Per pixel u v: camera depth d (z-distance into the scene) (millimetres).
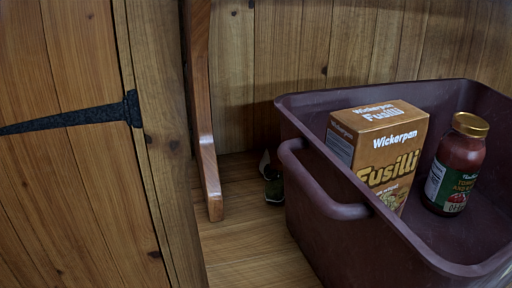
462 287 177
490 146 488
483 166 506
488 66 738
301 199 372
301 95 397
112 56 464
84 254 640
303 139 316
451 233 440
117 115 514
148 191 612
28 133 473
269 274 388
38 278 633
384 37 601
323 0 527
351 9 551
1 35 377
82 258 644
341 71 613
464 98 519
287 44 551
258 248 425
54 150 506
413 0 576
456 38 657
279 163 607
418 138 356
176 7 459
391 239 215
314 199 241
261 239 440
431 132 527
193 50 375
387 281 230
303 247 406
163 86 517
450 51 671
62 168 527
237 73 551
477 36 674
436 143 546
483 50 704
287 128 360
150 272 728
